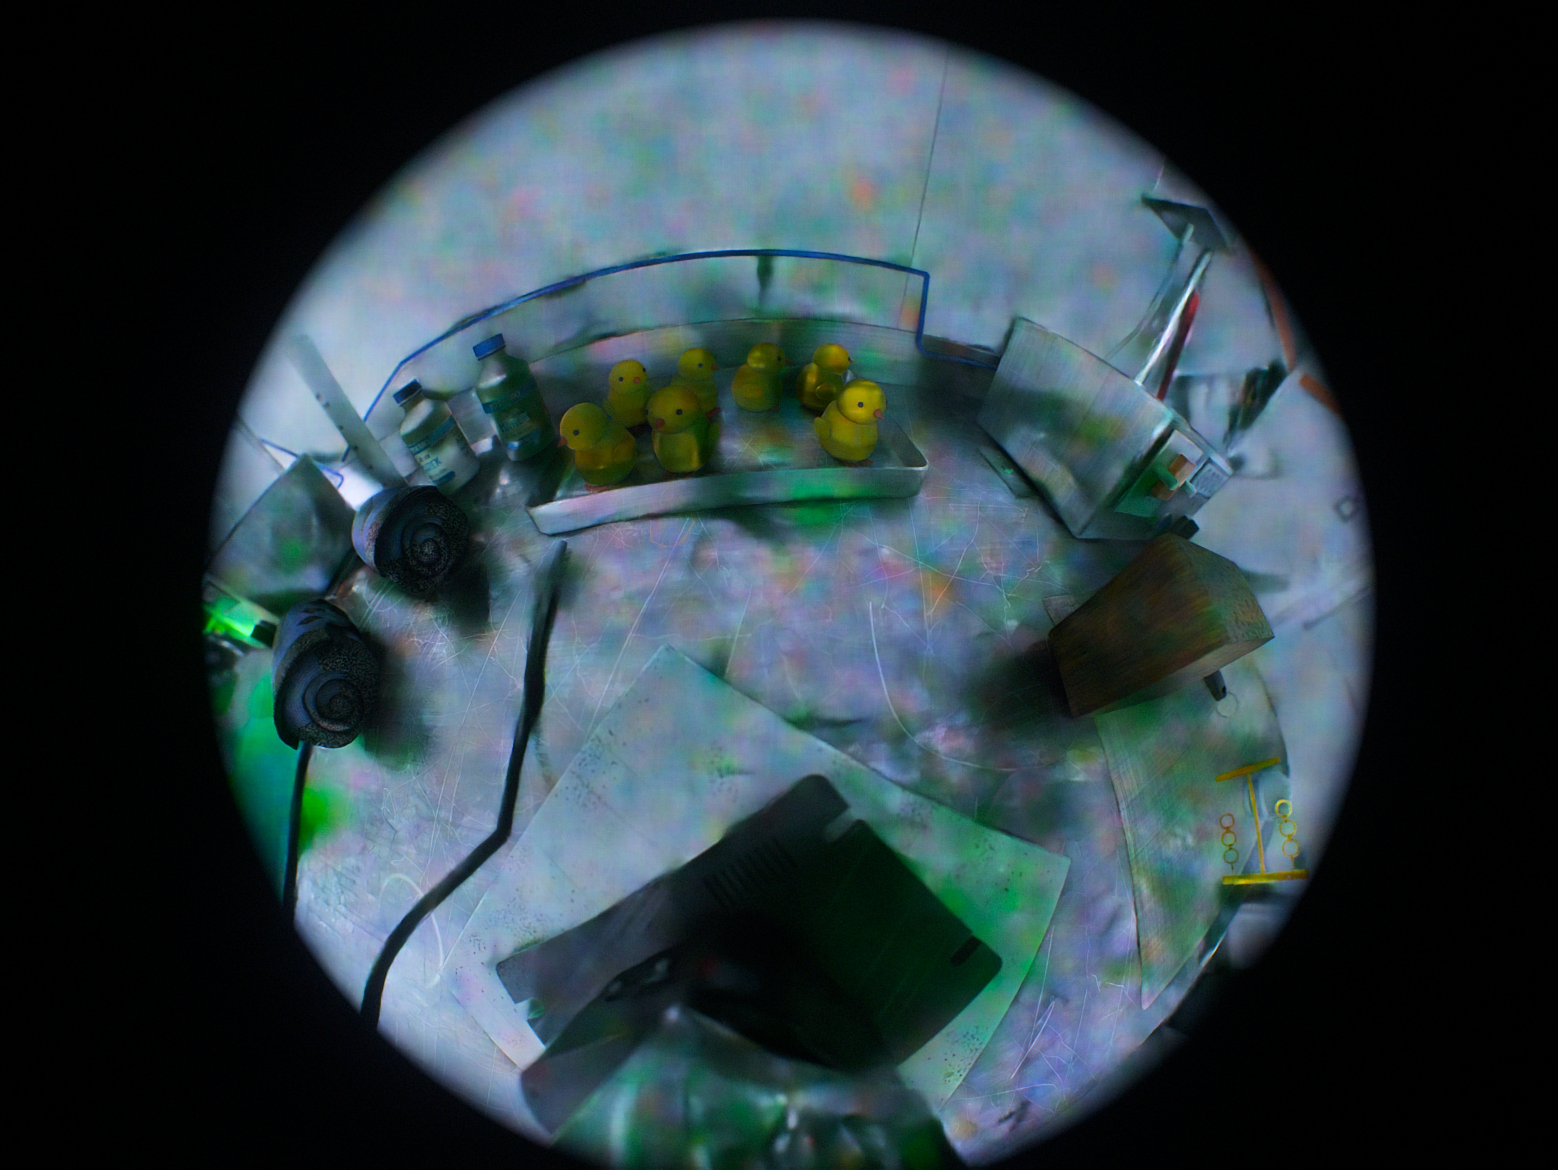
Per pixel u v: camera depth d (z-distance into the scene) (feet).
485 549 0.627
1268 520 1.222
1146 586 0.308
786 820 0.335
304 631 0.214
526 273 0.615
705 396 0.845
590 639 0.522
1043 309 0.969
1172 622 0.260
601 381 0.988
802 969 0.204
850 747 0.456
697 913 0.267
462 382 0.864
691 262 0.817
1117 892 0.277
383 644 0.453
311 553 0.405
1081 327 0.998
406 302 0.406
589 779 0.362
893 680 0.514
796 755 0.404
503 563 0.605
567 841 0.311
